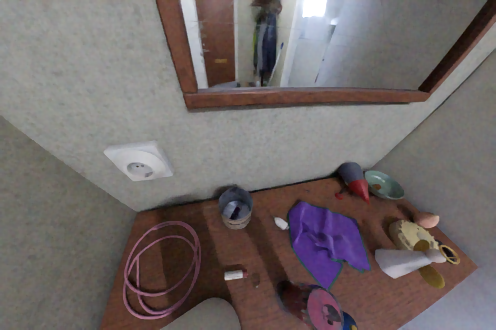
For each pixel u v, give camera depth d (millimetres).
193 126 213
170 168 254
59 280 170
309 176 445
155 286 239
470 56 221
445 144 317
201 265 267
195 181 321
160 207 374
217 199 381
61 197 192
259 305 227
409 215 360
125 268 250
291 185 428
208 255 280
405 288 243
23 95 129
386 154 462
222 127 227
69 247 191
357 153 405
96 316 208
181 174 291
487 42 203
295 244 295
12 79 117
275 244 301
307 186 426
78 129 172
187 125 209
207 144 246
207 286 243
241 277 247
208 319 122
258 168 341
